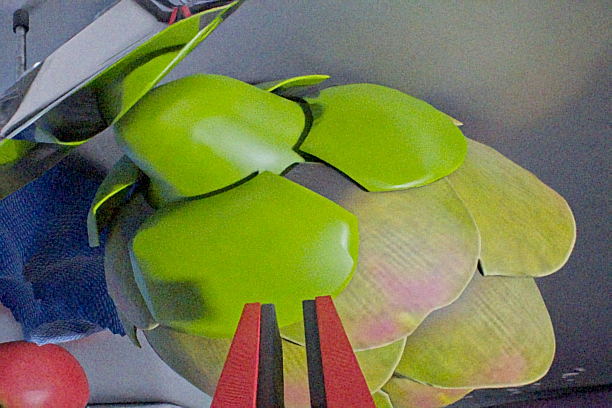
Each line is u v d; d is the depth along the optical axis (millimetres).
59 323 286
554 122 202
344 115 160
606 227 240
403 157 153
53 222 248
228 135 149
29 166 125
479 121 207
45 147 125
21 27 185
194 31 92
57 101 101
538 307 178
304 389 156
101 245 258
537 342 176
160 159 149
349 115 160
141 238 152
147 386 436
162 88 154
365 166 150
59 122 113
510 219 167
